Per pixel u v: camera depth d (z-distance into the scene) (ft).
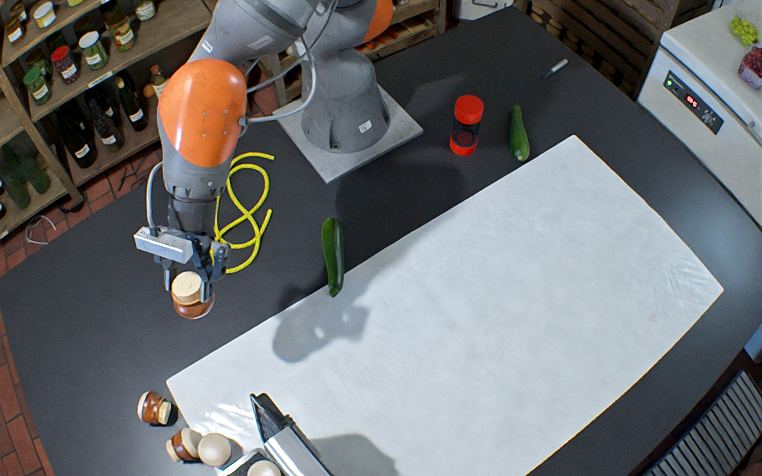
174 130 2.375
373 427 3.574
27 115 5.661
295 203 4.499
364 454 3.484
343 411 3.632
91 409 3.617
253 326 3.965
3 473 5.223
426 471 3.421
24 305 4.047
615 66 6.991
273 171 4.670
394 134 4.780
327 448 3.508
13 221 6.717
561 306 3.987
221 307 4.043
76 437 3.496
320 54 3.877
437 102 5.038
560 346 3.834
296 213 4.450
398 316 3.982
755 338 5.623
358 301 4.050
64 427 3.528
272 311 4.023
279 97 7.626
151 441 3.517
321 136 4.610
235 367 3.804
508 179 4.576
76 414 3.589
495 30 5.583
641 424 3.507
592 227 4.322
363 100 4.367
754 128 4.430
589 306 3.980
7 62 4.883
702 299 3.970
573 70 5.271
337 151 4.659
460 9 8.850
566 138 4.808
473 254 4.223
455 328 3.921
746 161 4.749
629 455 3.400
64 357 3.822
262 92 8.350
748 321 3.848
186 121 2.336
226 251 2.708
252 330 3.946
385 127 4.749
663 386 3.638
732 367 5.925
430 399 3.667
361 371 3.778
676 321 3.889
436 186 4.557
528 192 4.508
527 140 4.618
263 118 2.546
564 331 3.891
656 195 4.486
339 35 3.709
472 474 3.402
